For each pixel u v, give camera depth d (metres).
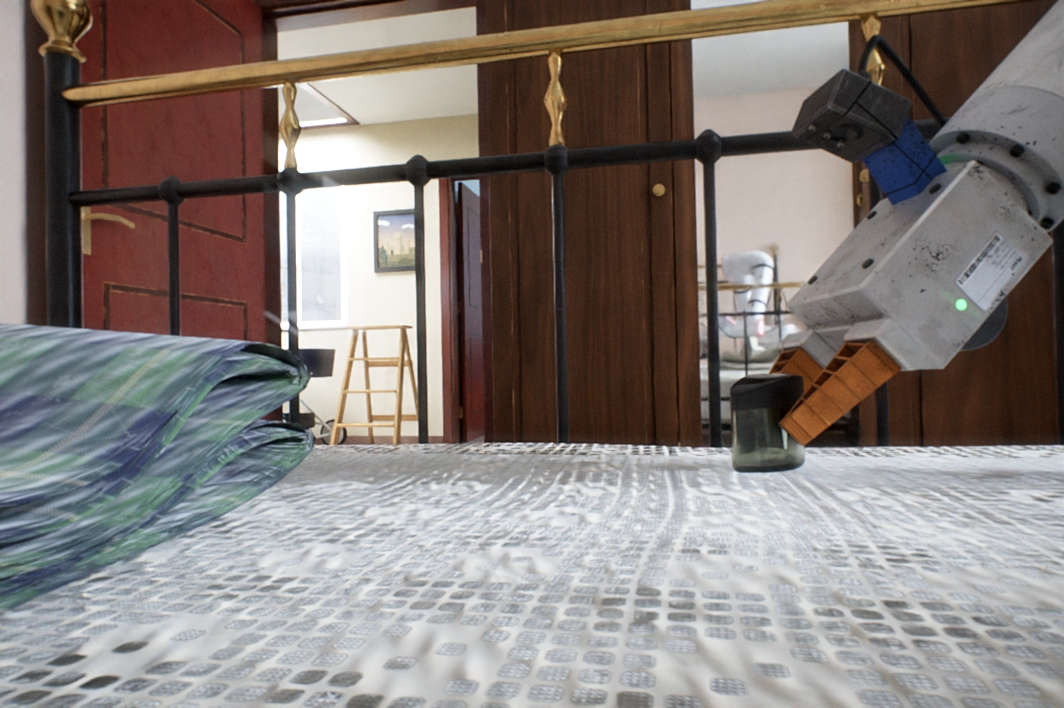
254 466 0.295
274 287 2.785
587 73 1.817
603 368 1.799
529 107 1.848
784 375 0.341
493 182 1.864
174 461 0.235
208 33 2.354
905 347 0.312
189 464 0.233
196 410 0.278
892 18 1.665
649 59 1.783
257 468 0.293
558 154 0.631
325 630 0.169
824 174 1.698
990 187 0.332
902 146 0.356
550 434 1.826
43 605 0.172
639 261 1.783
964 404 1.625
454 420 5.079
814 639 0.155
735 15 0.601
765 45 1.730
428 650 0.138
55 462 0.195
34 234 1.863
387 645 0.141
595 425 1.802
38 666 0.137
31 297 1.850
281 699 0.134
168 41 2.162
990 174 0.349
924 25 1.652
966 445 1.623
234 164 2.480
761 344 1.724
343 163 5.284
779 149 0.600
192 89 0.717
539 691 0.135
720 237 1.747
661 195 1.773
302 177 0.688
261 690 0.138
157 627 0.157
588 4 1.819
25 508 0.183
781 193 1.718
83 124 1.838
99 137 1.889
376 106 4.897
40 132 1.888
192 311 2.242
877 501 0.271
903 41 1.666
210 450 0.243
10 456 0.197
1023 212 0.334
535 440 1.834
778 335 1.716
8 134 1.796
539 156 0.639
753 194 1.732
